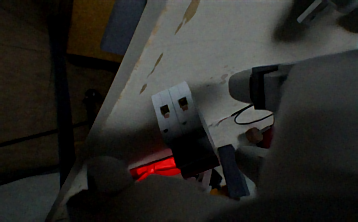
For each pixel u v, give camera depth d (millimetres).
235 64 208
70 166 649
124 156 327
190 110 193
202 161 207
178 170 397
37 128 1533
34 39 981
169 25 147
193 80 209
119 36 804
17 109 1323
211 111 282
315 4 150
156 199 62
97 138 255
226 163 414
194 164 208
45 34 974
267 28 179
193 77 205
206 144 197
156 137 302
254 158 154
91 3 714
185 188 65
